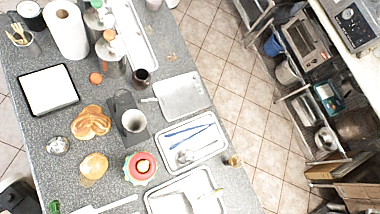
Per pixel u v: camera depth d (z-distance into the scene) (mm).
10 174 1530
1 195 1313
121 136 953
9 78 909
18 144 1596
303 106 2057
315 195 2115
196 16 2390
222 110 2126
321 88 1912
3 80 1697
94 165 841
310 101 2153
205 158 1009
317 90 1897
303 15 1764
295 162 2167
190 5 2414
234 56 2363
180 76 1103
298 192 2077
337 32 1544
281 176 2080
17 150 1583
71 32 829
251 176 2000
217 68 2258
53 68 924
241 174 1051
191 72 1127
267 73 2413
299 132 2289
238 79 2286
